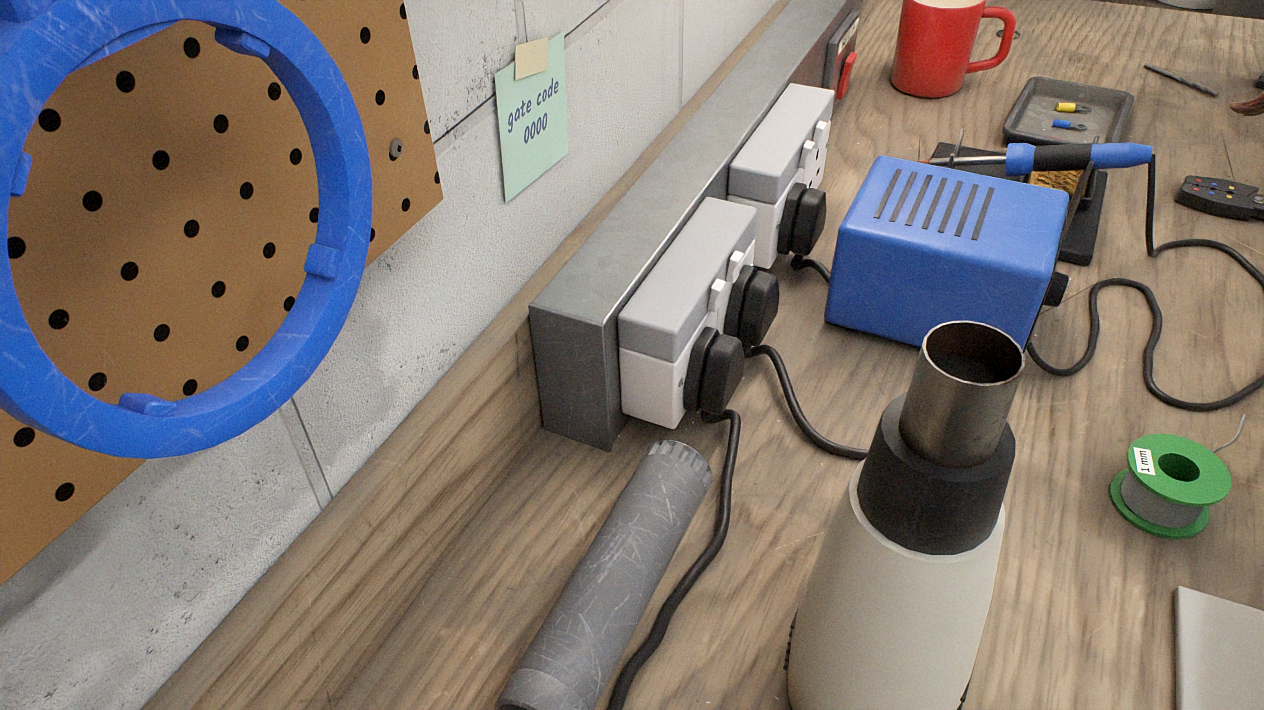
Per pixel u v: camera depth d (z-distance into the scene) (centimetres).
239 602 40.7
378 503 45.5
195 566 37.9
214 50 28.8
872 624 36.7
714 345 56.6
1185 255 74.2
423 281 47.1
